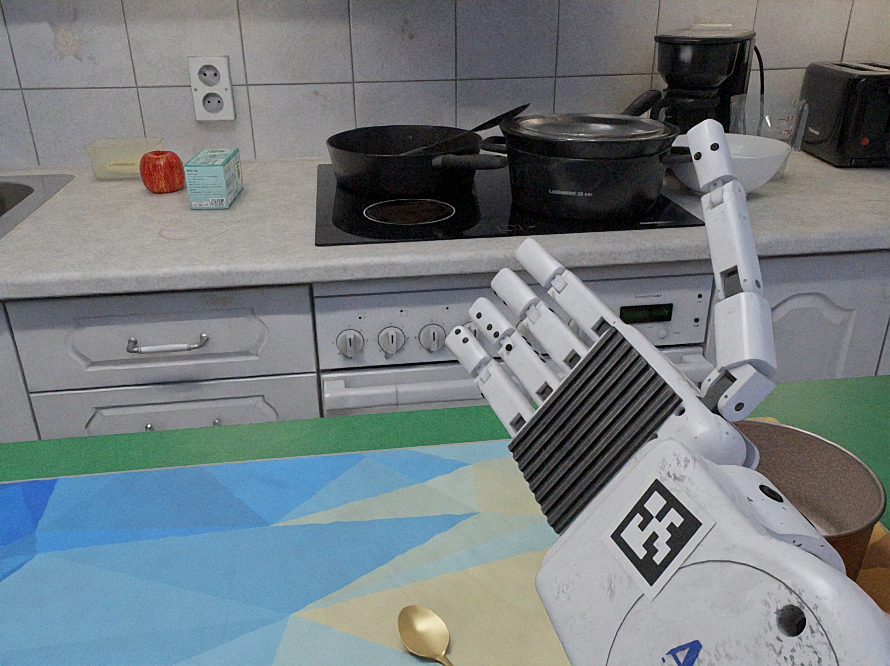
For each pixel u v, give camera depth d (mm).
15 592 612
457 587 609
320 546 654
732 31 1454
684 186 1394
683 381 308
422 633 563
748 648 186
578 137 1146
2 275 1016
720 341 298
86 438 812
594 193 1166
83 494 724
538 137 1147
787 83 1691
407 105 1601
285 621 580
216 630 573
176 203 1323
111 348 1099
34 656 555
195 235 1163
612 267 1153
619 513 234
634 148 1133
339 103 1582
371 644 559
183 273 1038
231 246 1115
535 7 1557
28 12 1443
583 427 322
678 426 289
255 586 613
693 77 1392
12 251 1101
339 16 1515
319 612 588
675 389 302
